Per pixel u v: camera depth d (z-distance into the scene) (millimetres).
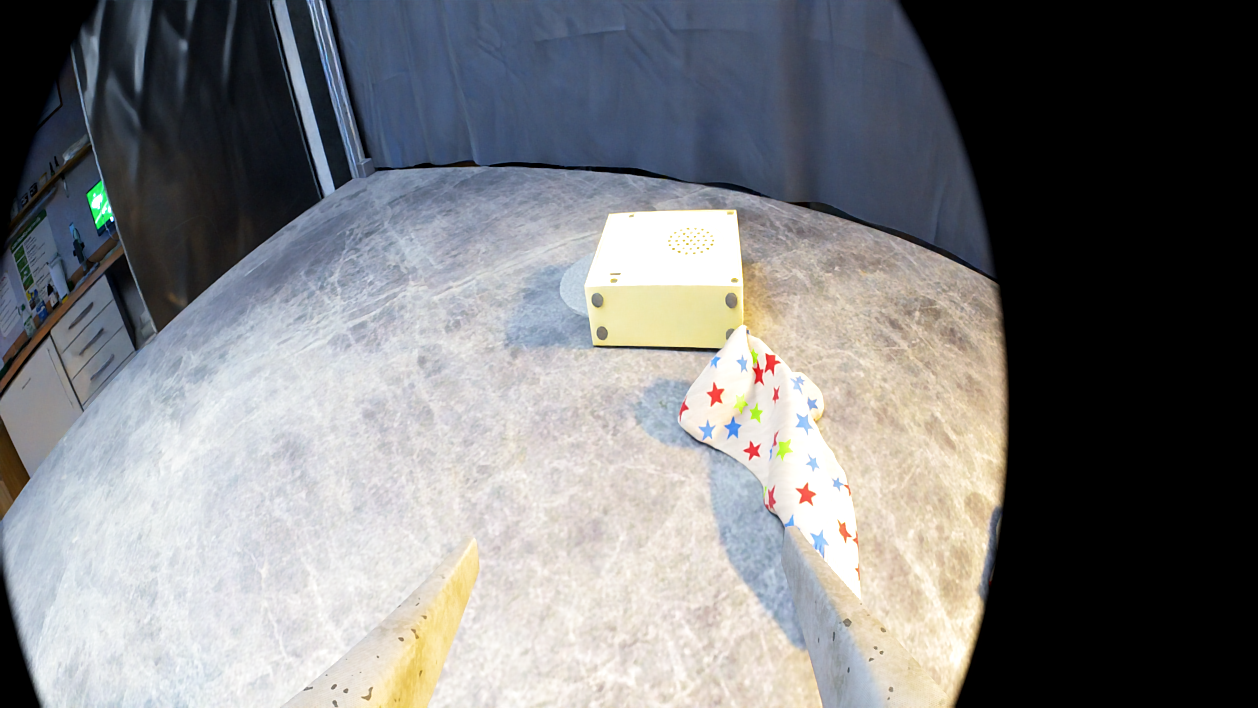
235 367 517
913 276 312
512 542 262
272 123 1192
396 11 735
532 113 665
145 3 784
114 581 317
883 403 241
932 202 316
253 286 706
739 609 198
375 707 75
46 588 334
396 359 421
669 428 285
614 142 600
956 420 206
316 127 1229
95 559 346
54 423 1861
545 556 250
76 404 1970
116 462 464
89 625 286
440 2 662
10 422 1596
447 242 572
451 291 480
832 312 312
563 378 344
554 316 401
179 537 336
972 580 143
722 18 410
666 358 329
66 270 2115
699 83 466
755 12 372
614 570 233
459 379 375
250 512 334
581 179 612
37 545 400
